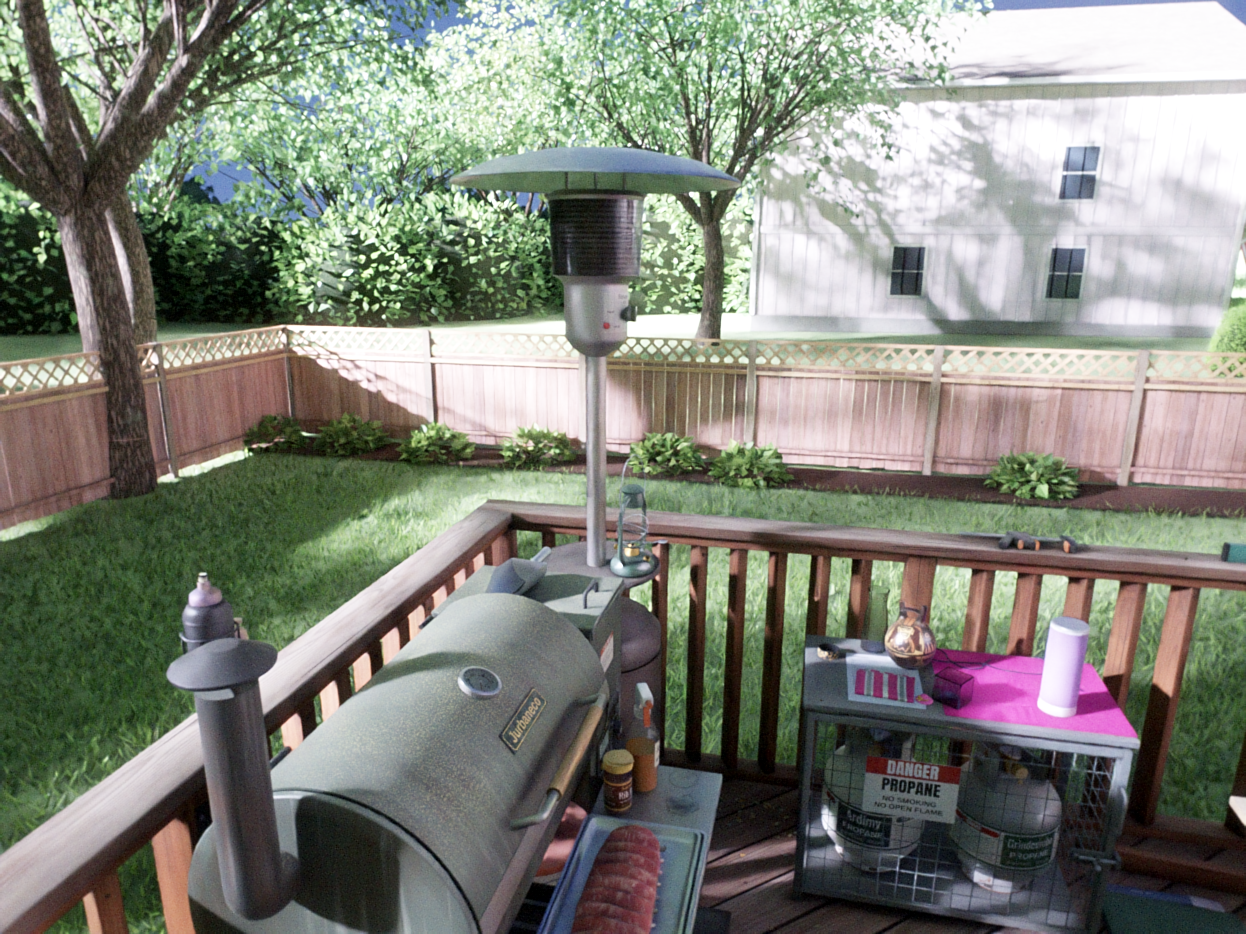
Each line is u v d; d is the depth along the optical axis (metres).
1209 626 5.793
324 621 2.042
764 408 10.019
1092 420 9.229
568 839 2.085
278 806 1.163
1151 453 9.178
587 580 2.105
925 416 9.624
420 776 1.234
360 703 1.408
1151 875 2.608
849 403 9.779
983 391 9.409
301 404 11.445
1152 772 2.676
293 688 1.728
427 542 7.298
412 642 1.663
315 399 11.373
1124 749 2.158
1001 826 2.287
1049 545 2.620
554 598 1.993
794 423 9.987
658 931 1.373
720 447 10.225
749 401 10.003
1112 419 9.178
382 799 1.167
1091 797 2.763
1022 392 9.320
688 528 2.783
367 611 2.101
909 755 2.488
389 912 1.162
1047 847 2.273
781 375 9.837
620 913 1.360
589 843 1.576
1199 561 2.490
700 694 2.979
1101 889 2.262
